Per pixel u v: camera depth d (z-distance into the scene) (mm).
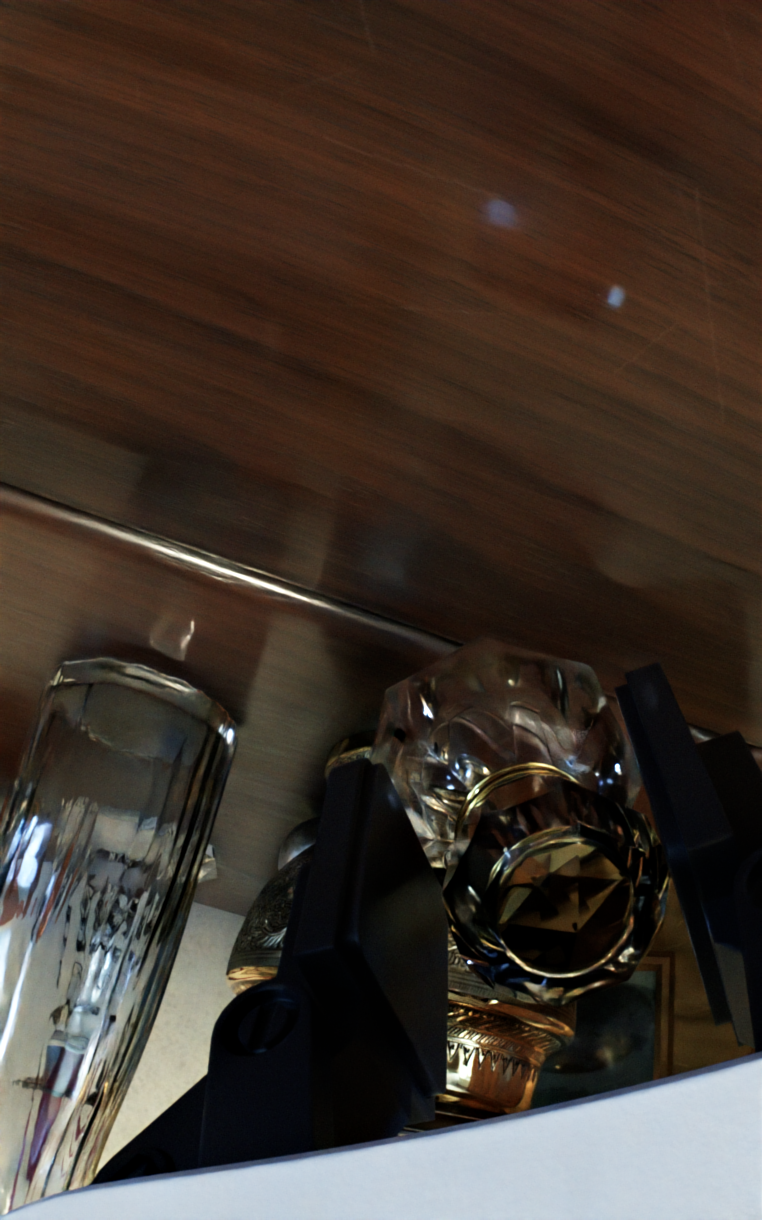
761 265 152
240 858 503
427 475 215
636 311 166
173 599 282
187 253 173
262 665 308
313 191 157
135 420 216
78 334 195
